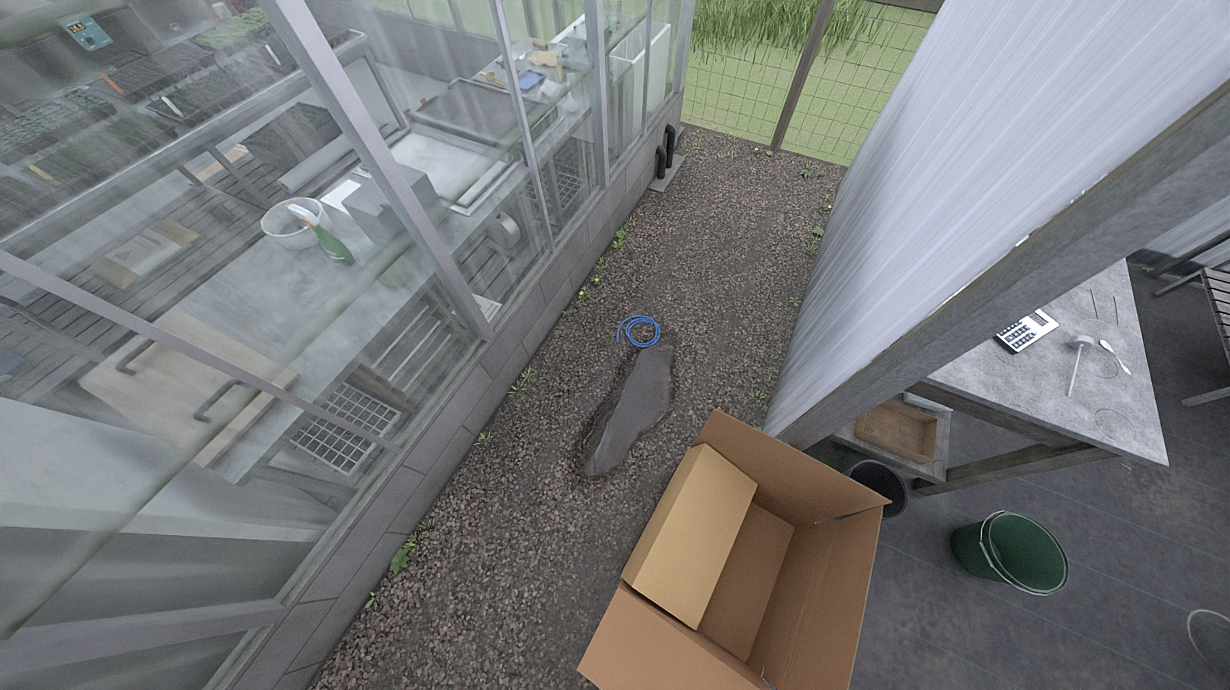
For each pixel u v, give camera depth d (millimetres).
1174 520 1775
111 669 920
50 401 2042
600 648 1064
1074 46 708
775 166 3028
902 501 1580
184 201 2426
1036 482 1856
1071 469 1886
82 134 1865
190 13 3675
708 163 3043
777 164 3040
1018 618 1589
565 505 1799
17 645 684
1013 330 1213
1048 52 787
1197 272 2240
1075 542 1729
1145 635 1563
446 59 3412
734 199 2838
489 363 1781
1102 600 1621
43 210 1598
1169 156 418
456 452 1822
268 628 1198
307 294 1300
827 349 1435
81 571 797
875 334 1054
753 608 1596
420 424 1522
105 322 1979
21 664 694
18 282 2433
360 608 1598
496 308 1905
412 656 1523
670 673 1080
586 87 1945
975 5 1414
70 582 788
